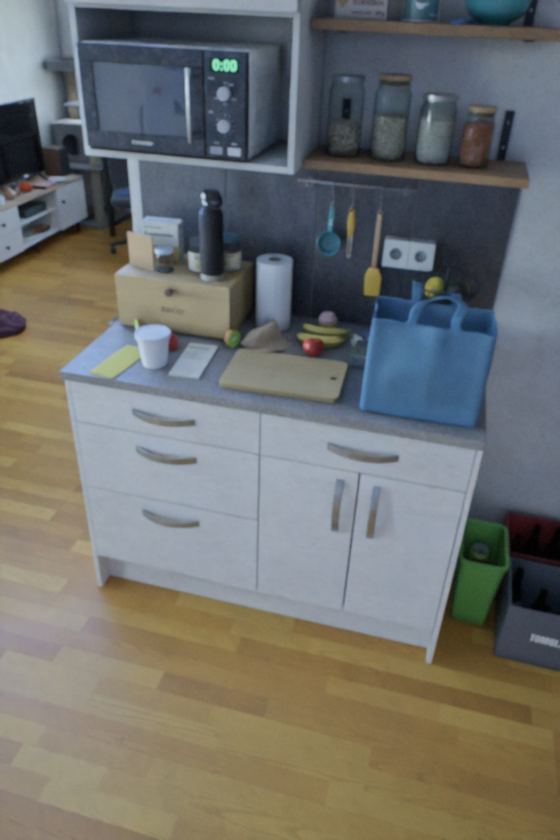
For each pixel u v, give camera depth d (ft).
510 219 6.392
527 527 8.076
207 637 7.281
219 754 6.161
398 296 7.079
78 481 9.518
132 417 6.355
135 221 7.442
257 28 6.122
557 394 7.230
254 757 6.149
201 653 7.102
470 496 5.838
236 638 7.284
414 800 5.869
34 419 10.849
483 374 5.325
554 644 6.882
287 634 7.355
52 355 12.772
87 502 7.143
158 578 7.807
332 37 6.004
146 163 7.026
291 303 7.441
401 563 6.446
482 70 5.841
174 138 5.627
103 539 7.386
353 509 6.248
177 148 5.665
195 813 5.709
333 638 7.331
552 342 6.945
